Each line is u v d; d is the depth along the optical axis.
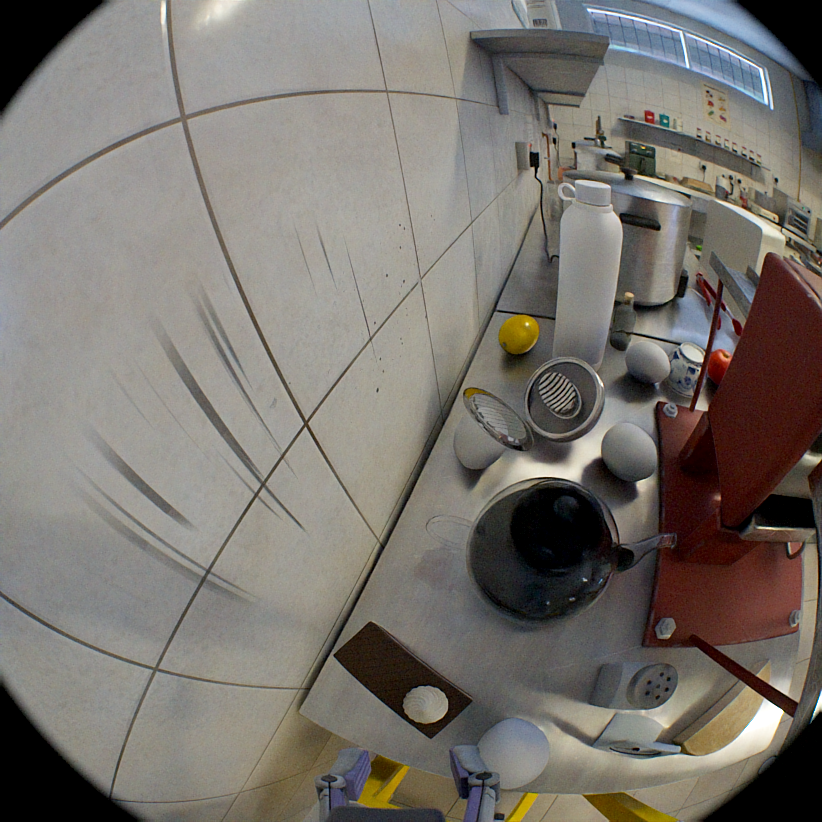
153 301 0.107
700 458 0.306
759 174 1.480
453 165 0.365
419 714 0.178
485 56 0.399
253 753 0.159
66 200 0.051
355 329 0.256
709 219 1.414
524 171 0.869
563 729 0.177
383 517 0.365
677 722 0.132
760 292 0.166
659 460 0.361
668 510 0.302
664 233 0.463
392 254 0.283
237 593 0.172
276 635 0.209
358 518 0.312
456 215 0.405
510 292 0.691
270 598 0.202
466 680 0.238
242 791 0.121
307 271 0.194
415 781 0.509
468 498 0.384
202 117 0.091
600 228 0.326
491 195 0.549
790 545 0.196
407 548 0.351
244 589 0.178
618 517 0.328
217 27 0.061
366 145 0.209
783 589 0.165
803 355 0.109
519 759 0.134
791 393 0.124
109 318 0.088
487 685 0.231
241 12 0.063
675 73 1.285
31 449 0.058
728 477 0.204
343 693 0.237
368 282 0.259
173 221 0.104
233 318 0.152
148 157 0.078
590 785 0.113
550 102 1.477
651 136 2.015
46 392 0.065
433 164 0.316
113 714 0.054
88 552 0.080
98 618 0.076
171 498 0.129
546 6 0.256
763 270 0.156
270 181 0.146
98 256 0.076
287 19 0.090
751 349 0.188
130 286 0.094
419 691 0.198
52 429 0.068
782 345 0.137
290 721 0.222
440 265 0.387
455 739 0.192
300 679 0.240
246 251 0.148
